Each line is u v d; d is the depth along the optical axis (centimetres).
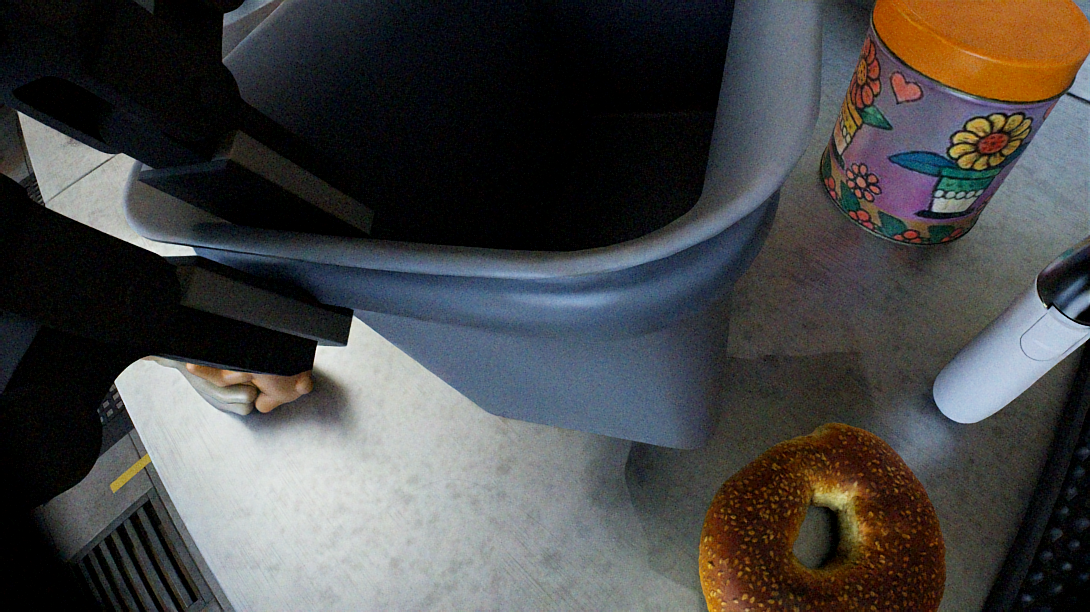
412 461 25.7
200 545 23.1
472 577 22.3
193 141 7.9
